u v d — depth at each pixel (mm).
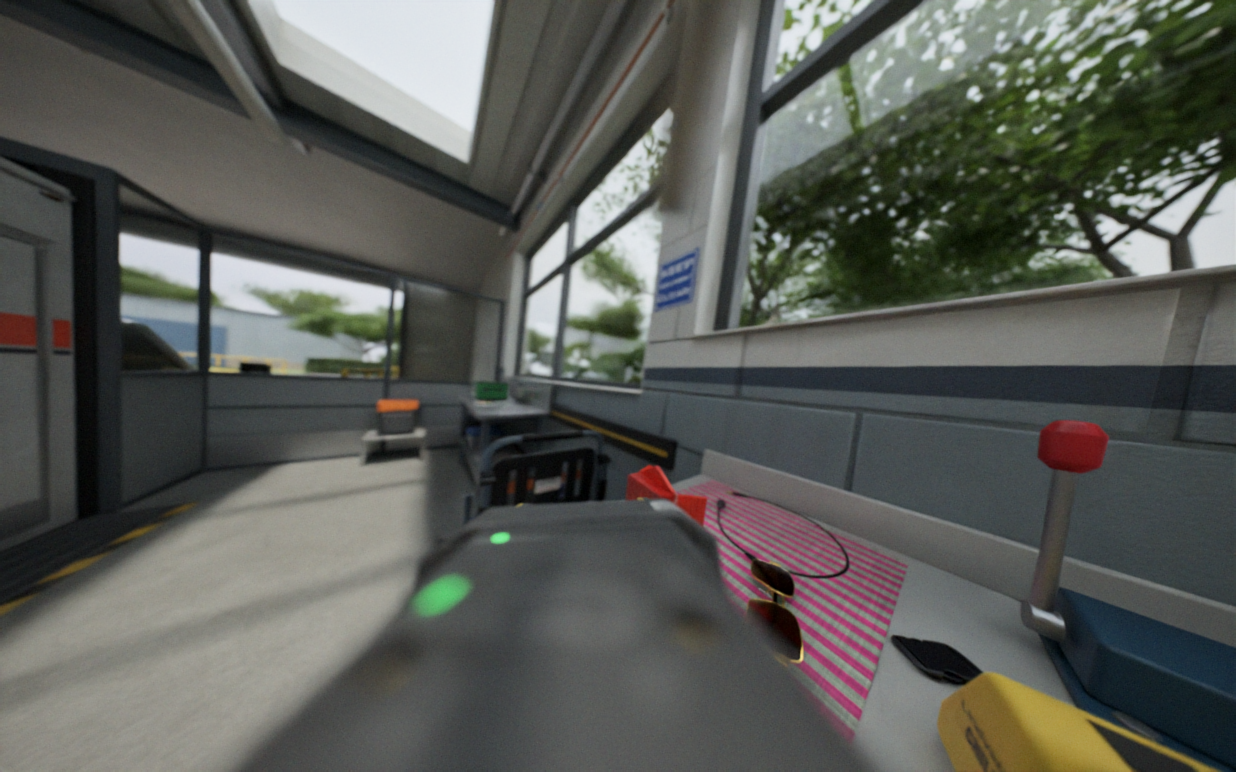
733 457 592
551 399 1458
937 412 363
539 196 1994
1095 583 261
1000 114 2270
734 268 730
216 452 1751
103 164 2193
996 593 303
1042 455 243
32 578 867
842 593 285
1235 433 228
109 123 1786
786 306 9080
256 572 952
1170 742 168
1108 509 268
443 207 2463
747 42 705
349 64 1477
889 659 218
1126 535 261
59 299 1070
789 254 4336
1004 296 315
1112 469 268
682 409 732
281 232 3170
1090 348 281
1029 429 307
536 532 89
